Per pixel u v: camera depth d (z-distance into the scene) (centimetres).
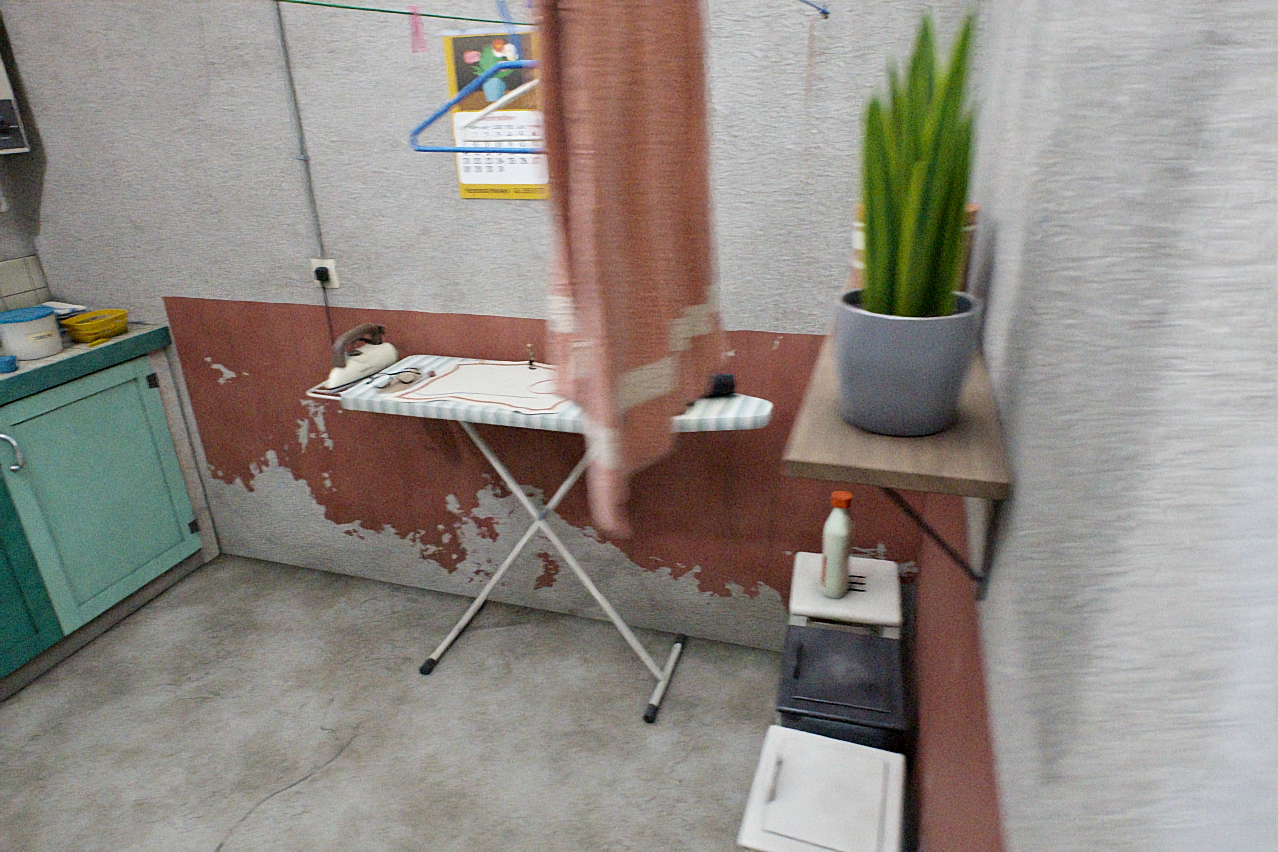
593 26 43.7
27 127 247.1
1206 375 33.6
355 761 200.7
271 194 228.7
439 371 215.5
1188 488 34.3
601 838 177.9
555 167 45.9
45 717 218.4
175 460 269.7
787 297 193.8
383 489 258.7
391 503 260.0
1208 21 37.4
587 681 225.3
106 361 240.8
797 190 183.6
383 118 208.8
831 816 132.3
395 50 200.7
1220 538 30.7
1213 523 31.5
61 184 251.7
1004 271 98.9
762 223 188.9
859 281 114.4
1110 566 44.2
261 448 268.8
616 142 46.8
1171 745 33.4
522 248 210.7
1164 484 37.2
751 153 183.6
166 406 266.6
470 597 264.6
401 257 223.3
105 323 245.1
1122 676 40.4
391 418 246.4
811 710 155.5
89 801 191.6
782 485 213.6
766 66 175.6
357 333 214.6
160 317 260.3
